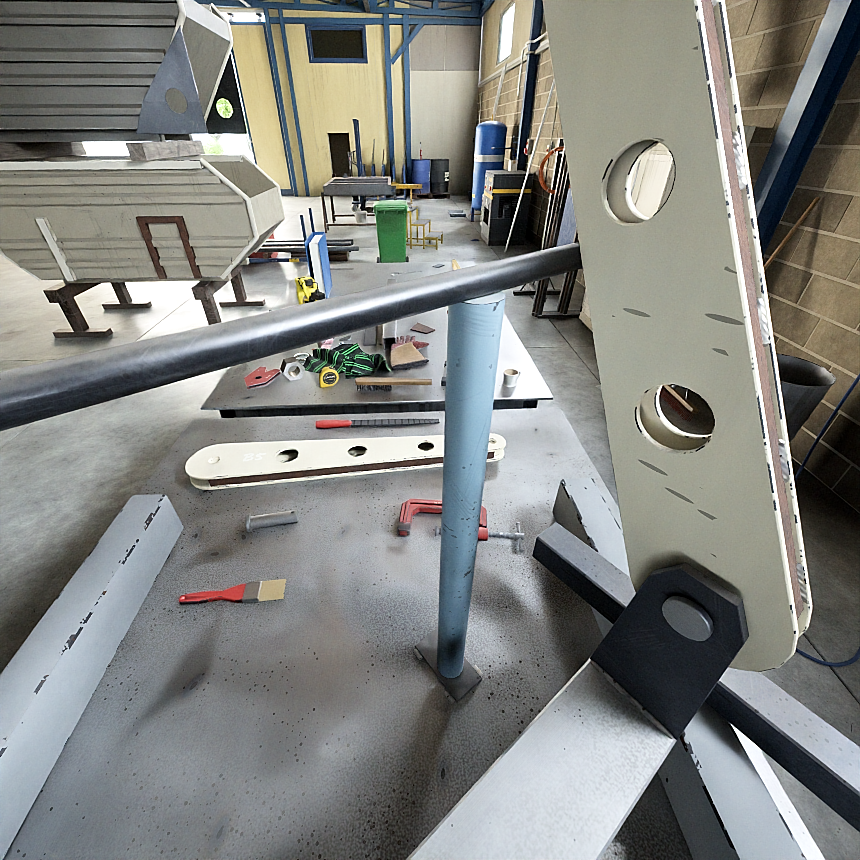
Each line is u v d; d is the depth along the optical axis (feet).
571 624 2.637
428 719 2.211
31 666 2.066
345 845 1.821
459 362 1.171
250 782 1.999
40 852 1.806
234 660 2.463
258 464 3.694
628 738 1.595
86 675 2.261
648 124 0.986
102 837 1.844
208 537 3.215
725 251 0.958
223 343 0.722
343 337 6.367
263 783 1.996
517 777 1.499
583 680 1.764
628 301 1.181
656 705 1.605
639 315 1.170
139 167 10.692
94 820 1.890
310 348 6.043
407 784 1.991
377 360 5.496
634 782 1.487
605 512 2.893
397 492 3.612
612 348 1.274
